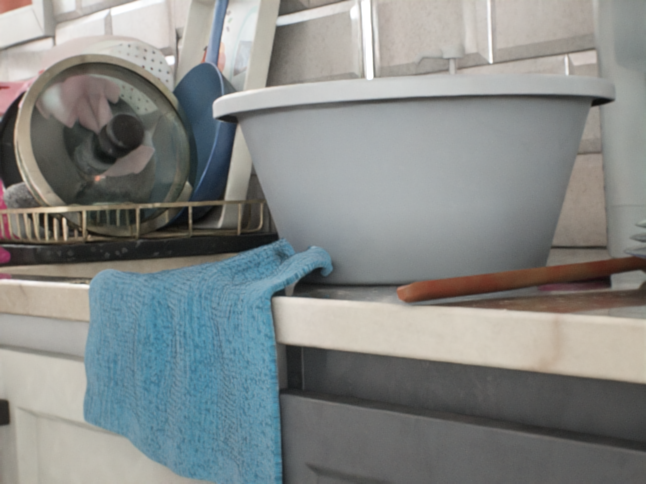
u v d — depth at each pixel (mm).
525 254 847
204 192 1483
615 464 571
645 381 562
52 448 1038
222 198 1539
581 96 842
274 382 765
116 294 906
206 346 825
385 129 791
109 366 917
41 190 1361
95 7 2151
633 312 591
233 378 788
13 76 2404
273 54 1599
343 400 733
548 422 629
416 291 674
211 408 823
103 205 1394
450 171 799
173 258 1437
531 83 781
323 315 736
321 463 739
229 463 806
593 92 819
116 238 1416
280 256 864
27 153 1362
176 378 845
